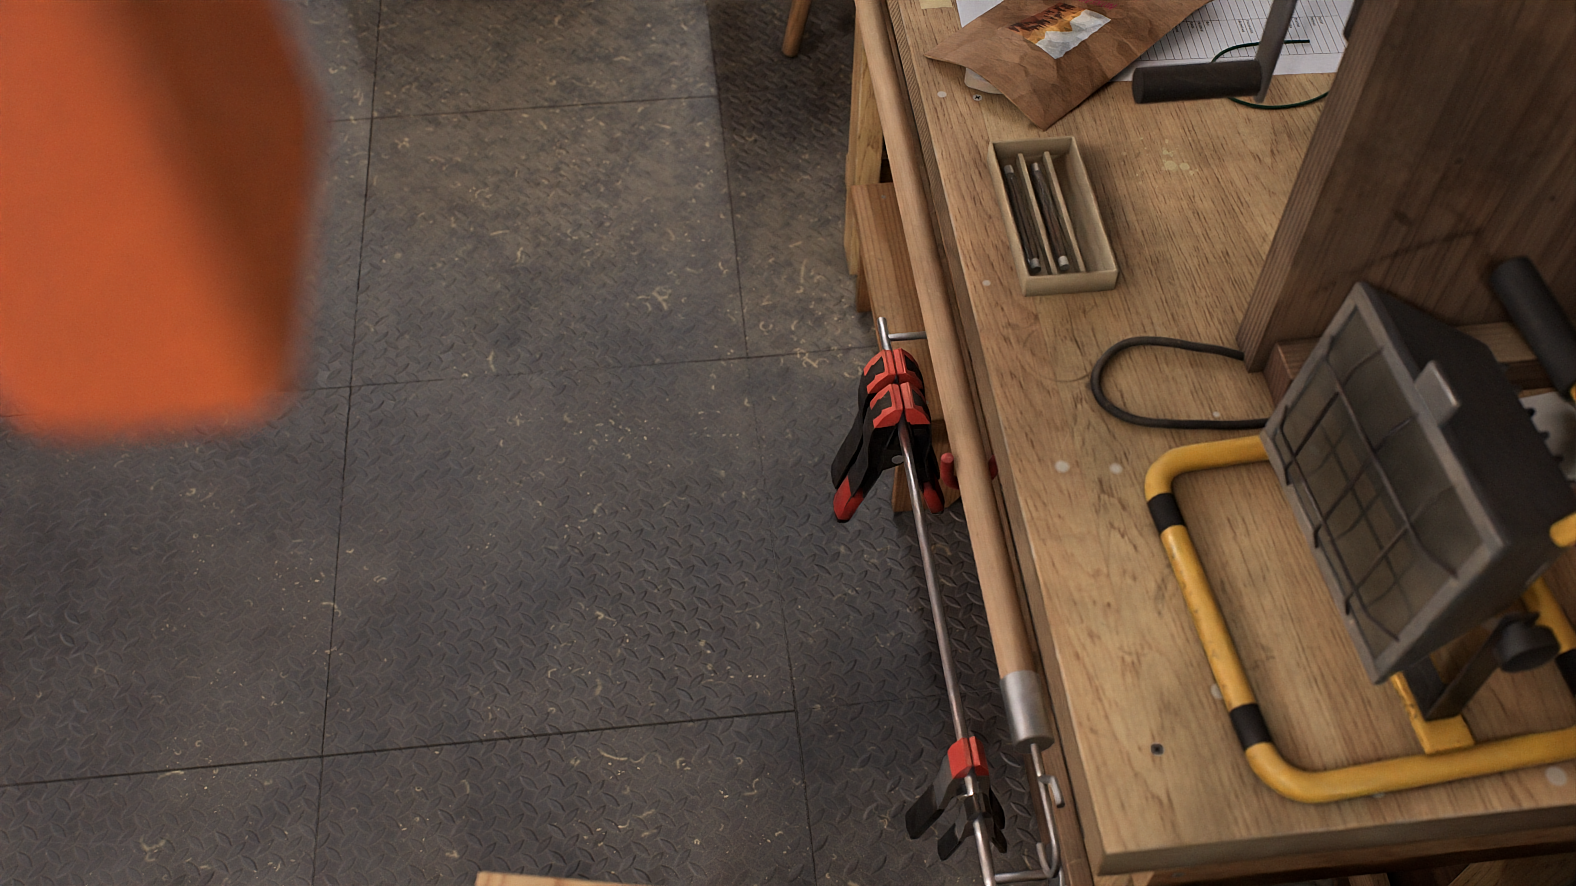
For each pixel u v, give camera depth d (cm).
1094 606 103.3
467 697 196.0
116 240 15.0
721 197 250.6
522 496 214.8
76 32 13.1
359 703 195.4
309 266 240.8
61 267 15.2
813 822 186.2
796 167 255.0
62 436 220.5
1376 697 99.4
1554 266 109.1
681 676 198.0
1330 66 137.0
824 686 197.3
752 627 202.4
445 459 218.5
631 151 257.1
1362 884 166.2
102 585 205.6
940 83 135.3
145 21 13.6
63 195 14.5
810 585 206.4
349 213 247.9
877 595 205.5
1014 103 132.2
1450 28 89.7
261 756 190.9
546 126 260.6
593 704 195.5
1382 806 94.9
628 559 208.6
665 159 255.9
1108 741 97.4
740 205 249.6
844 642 201.2
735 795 188.2
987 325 118.3
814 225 247.0
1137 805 94.8
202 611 203.3
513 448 219.8
